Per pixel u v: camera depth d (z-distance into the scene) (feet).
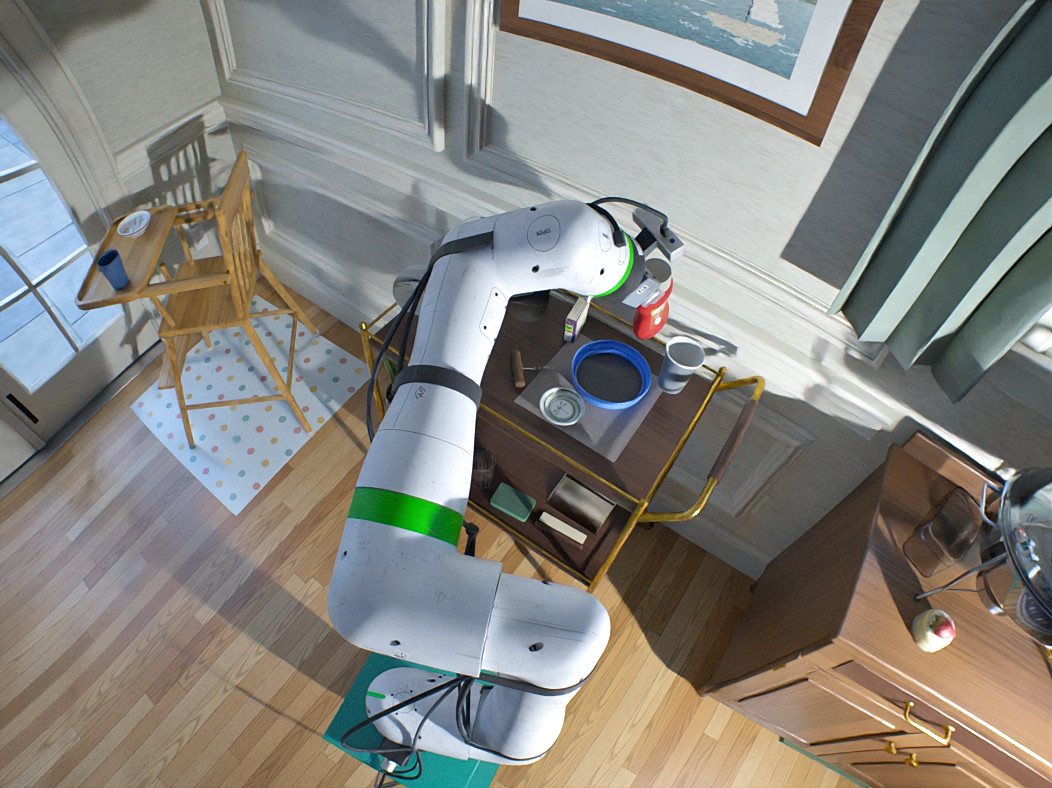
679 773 4.706
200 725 4.536
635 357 4.233
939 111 2.201
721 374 4.089
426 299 2.193
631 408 4.022
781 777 4.653
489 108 3.950
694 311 3.999
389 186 5.218
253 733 4.590
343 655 5.207
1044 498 2.271
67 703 4.427
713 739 4.917
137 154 5.270
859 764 3.971
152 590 5.293
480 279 2.168
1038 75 1.707
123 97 4.759
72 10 4.025
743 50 2.595
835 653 2.988
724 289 3.869
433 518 1.819
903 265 2.596
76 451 6.172
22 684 4.479
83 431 6.364
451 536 1.876
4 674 4.516
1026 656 2.687
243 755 4.438
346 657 5.198
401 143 4.763
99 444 6.281
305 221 6.692
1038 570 2.150
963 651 2.699
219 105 5.850
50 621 4.865
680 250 2.438
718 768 4.732
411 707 2.575
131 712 4.477
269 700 4.820
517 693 1.913
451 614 1.665
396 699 2.591
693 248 3.746
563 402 3.974
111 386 6.820
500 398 3.995
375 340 4.229
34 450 6.005
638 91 3.208
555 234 1.992
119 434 6.408
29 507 5.611
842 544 3.742
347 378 7.229
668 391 4.108
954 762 3.048
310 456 6.520
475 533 1.940
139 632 4.985
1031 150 1.925
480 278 2.169
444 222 5.181
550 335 4.381
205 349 7.348
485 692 2.746
